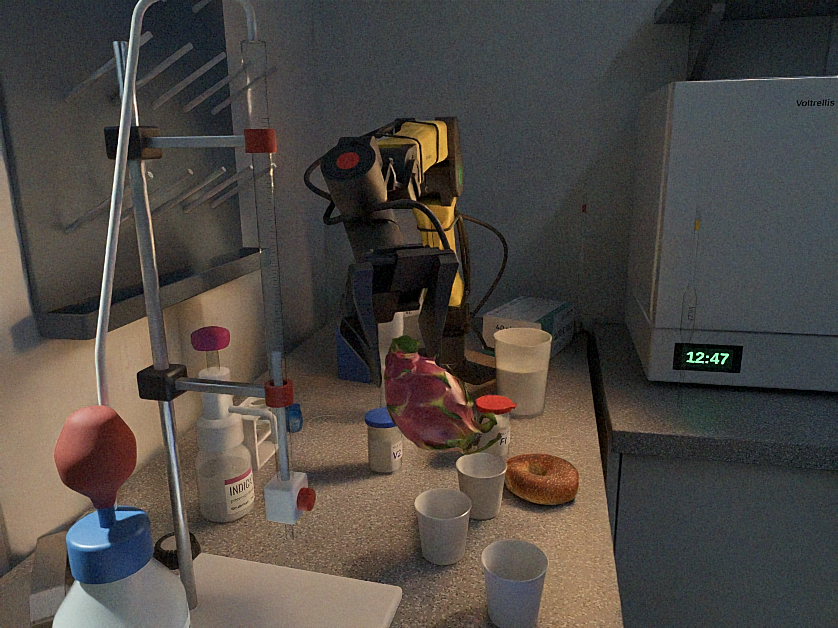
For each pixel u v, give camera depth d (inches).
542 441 36.82
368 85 62.04
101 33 32.06
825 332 40.63
